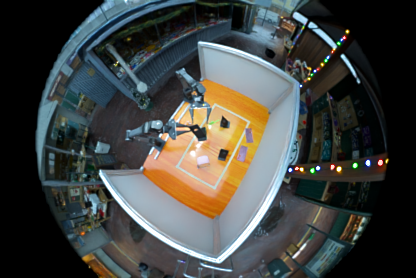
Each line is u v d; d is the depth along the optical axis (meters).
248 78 0.903
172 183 0.957
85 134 1.772
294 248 1.009
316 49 0.957
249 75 0.859
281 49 3.137
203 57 0.879
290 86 0.660
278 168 0.448
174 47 1.964
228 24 2.687
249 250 1.365
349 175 0.095
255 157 0.959
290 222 1.498
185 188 0.947
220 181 0.965
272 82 0.771
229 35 3.202
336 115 1.208
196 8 2.042
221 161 1.010
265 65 0.625
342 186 0.636
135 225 1.484
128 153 1.914
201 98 0.673
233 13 2.207
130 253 1.076
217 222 0.780
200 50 0.763
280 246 1.296
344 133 0.945
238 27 3.081
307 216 1.471
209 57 0.857
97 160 1.136
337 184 0.797
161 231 0.370
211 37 2.776
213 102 1.158
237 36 3.195
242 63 0.760
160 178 0.965
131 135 0.582
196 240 0.461
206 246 0.430
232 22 2.858
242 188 0.832
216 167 0.997
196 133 0.742
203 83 1.230
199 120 1.106
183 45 2.153
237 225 0.497
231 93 1.190
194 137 1.064
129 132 0.593
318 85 1.994
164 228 0.439
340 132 1.046
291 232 1.400
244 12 1.919
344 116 0.931
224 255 0.316
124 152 1.917
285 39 2.012
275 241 1.379
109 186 0.388
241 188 0.853
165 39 1.550
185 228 0.548
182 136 1.067
